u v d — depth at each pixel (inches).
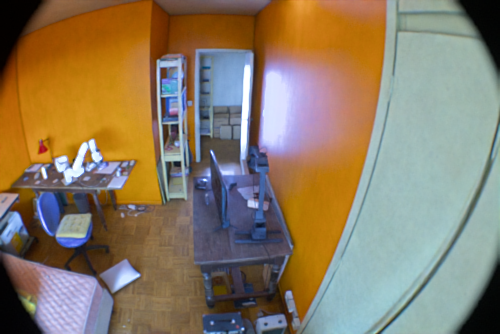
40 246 81.11
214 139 224.20
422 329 16.16
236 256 62.39
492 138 11.26
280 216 83.98
